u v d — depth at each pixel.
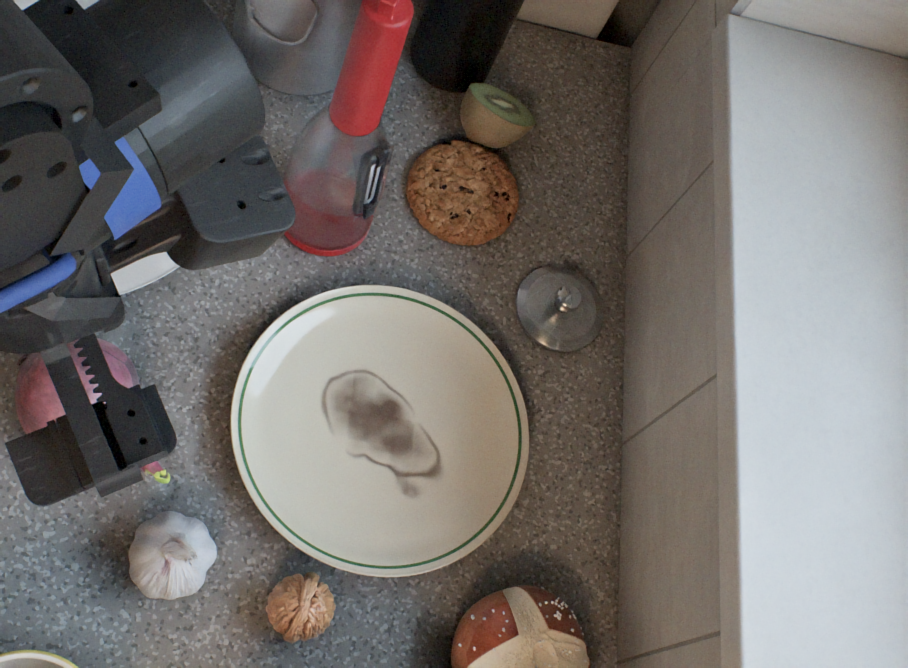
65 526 0.662
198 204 0.405
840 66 0.729
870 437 0.625
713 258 0.682
